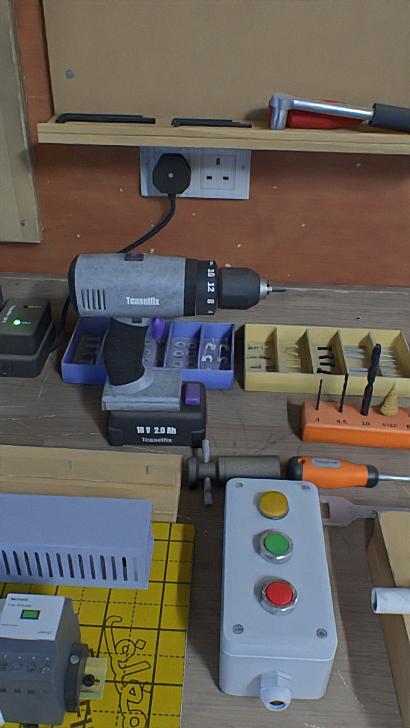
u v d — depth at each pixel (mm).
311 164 856
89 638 567
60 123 748
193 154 846
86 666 543
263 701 503
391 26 745
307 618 511
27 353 877
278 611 508
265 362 936
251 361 937
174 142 749
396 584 556
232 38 760
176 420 764
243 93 795
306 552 563
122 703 520
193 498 721
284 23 748
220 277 684
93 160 866
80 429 812
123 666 546
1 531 586
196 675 553
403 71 772
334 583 632
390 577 571
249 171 856
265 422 830
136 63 780
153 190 877
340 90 787
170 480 701
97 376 882
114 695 526
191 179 866
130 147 854
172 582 616
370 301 946
